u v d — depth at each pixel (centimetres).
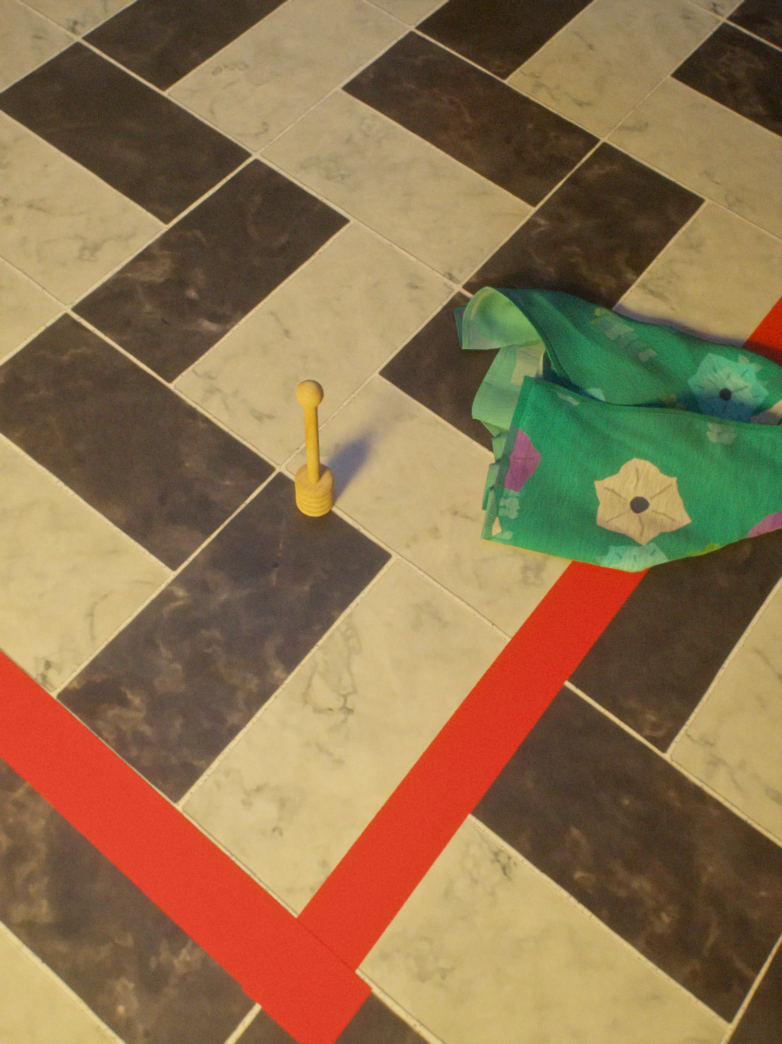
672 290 58.9
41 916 41.5
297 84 65.1
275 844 43.3
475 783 45.0
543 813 44.6
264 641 47.5
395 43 67.5
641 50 68.6
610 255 59.9
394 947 41.7
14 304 55.8
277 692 46.4
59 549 49.1
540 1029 40.6
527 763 45.6
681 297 58.7
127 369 54.2
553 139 64.1
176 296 56.7
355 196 61.0
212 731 45.4
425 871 43.2
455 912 42.5
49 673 46.3
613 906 43.0
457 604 49.0
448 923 42.3
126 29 66.7
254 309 56.6
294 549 49.8
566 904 42.9
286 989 40.8
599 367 54.5
